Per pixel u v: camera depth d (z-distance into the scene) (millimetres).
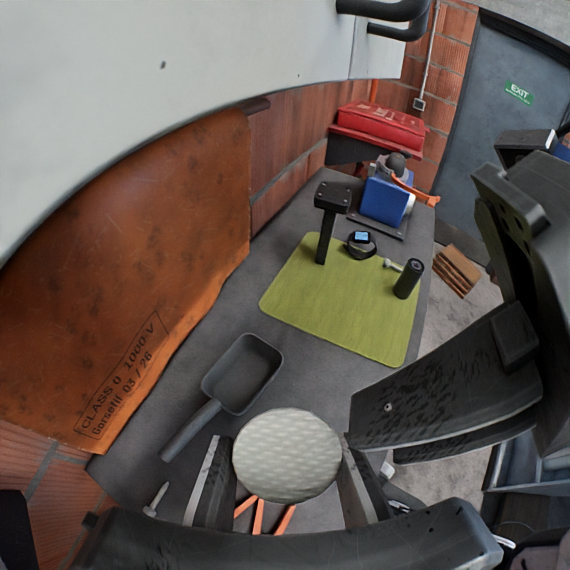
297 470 81
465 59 815
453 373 59
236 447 85
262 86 59
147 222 215
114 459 312
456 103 1099
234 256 413
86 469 280
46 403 139
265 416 92
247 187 355
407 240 699
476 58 822
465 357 59
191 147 227
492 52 717
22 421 109
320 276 590
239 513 279
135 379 267
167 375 432
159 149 199
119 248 194
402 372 74
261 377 445
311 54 70
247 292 557
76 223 146
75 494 250
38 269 122
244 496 313
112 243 184
